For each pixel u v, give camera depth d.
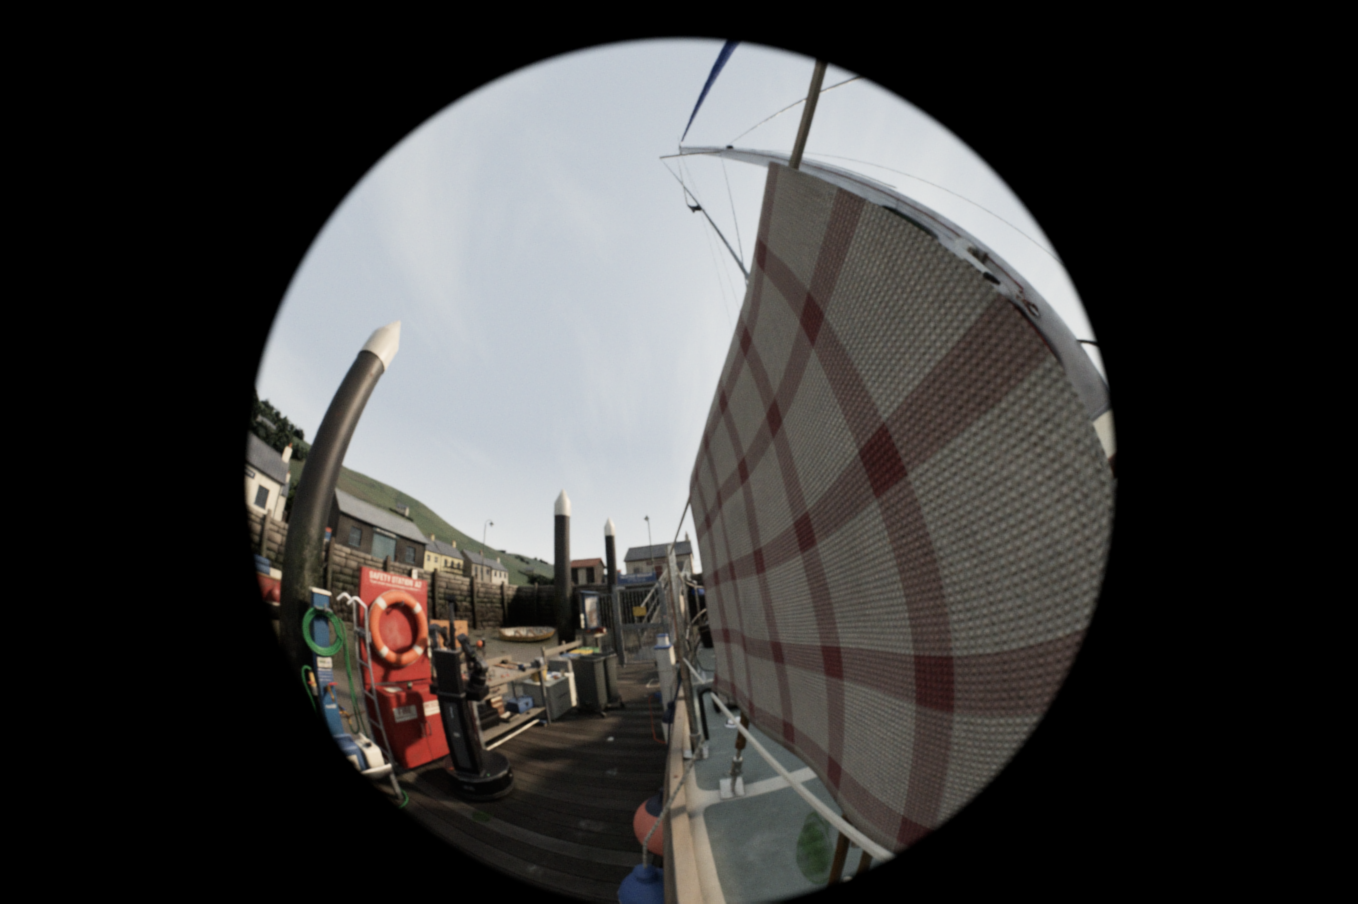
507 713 2.010
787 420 0.101
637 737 2.215
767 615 0.127
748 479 0.148
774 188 0.062
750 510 0.147
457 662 1.273
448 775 0.721
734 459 0.167
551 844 0.510
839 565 0.073
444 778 0.755
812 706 0.080
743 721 0.386
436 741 0.989
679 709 0.801
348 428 1.269
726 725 0.654
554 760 1.573
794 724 0.092
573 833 0.661
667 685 2.565
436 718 1.140
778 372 0.103
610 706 3.177
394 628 1.307
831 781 0.051
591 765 1.581
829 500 0.077
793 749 0.087
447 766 0.790
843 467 0.068
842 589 0.072
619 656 5.747
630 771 1.527
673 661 2.802
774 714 0.111
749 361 0.129
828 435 0.074
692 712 0.561
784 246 0.072
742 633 0.160
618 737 2.208
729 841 0.174
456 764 0.814
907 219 0.593
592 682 2.997
